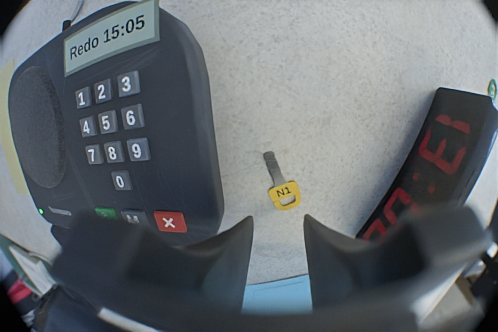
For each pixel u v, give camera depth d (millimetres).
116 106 116
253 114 149
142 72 108
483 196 166
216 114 150
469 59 113
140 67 107
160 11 96
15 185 195
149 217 144
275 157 160
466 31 102
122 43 101
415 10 108
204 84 121
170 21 98
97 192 140
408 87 134
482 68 112
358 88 138
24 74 98
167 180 132
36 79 101
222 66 138
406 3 107
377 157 156
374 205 172
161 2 120
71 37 96
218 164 151
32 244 254
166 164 128
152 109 116
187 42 104
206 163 128
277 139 155
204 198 135
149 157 125
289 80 140
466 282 1152
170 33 100
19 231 248
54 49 98
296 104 146
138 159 124
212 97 146
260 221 180
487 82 116
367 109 143
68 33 95
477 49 106
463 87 125
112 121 116
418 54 122
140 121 116
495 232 315
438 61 121
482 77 116
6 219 246
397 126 146
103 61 105
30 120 112
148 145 124
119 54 104
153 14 95
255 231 184
